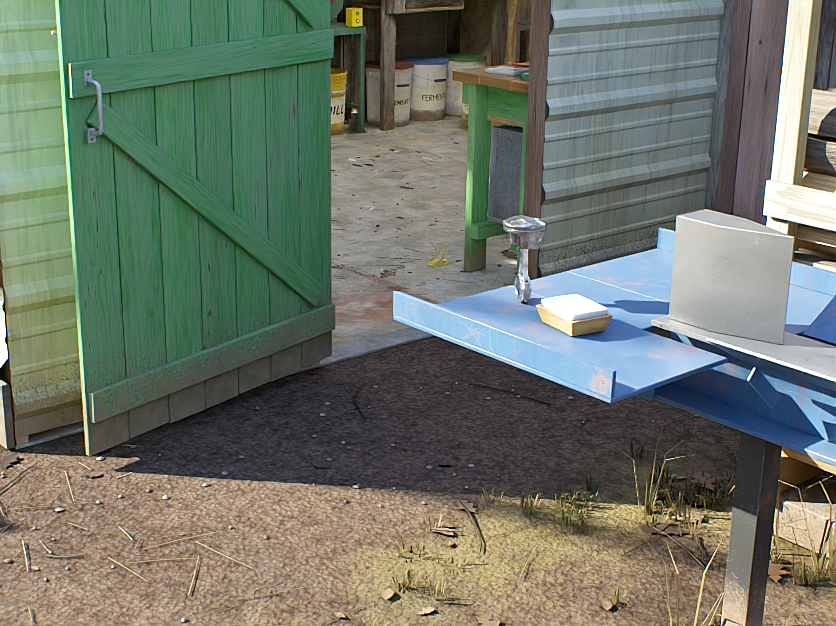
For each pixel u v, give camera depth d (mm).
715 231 2539
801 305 2832
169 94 3544
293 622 2887
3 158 3476
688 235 2589
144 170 3528
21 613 2901
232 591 3005
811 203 2976
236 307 3925
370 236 5900
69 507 3384
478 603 2977
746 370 2592
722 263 2546
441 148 7792
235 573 3082
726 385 2636
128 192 3499
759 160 5256
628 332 2644
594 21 4800
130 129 3438
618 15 4874
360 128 8197
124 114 3435
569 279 2980
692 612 2959
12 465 3611
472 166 5267
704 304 2592
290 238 4051
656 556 3198
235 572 3087
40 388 3710
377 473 3607
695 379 2692
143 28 3428
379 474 3601
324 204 4147
